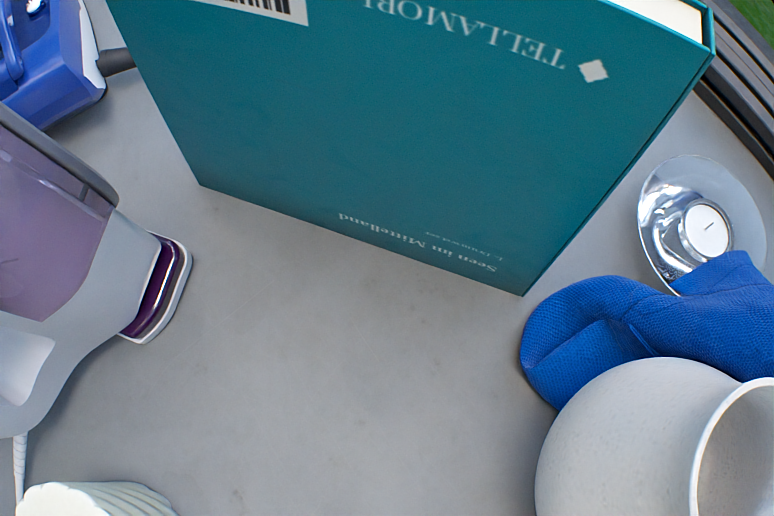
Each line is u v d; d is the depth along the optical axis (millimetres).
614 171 219
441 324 374
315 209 366
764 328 226
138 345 365
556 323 359
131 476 339
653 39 150
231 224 392
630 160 208
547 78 186
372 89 229
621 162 212
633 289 324
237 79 255
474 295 380
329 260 385
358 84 229
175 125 322
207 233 389
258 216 394
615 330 327
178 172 403
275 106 266
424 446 351
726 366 248
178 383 359
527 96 199
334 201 345
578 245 392
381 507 339
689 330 274
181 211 394
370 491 342
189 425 351
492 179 260
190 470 342
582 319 354
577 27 160
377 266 385
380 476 345
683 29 149
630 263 389
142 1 217
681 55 151
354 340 370
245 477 342
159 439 348
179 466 343
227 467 344
